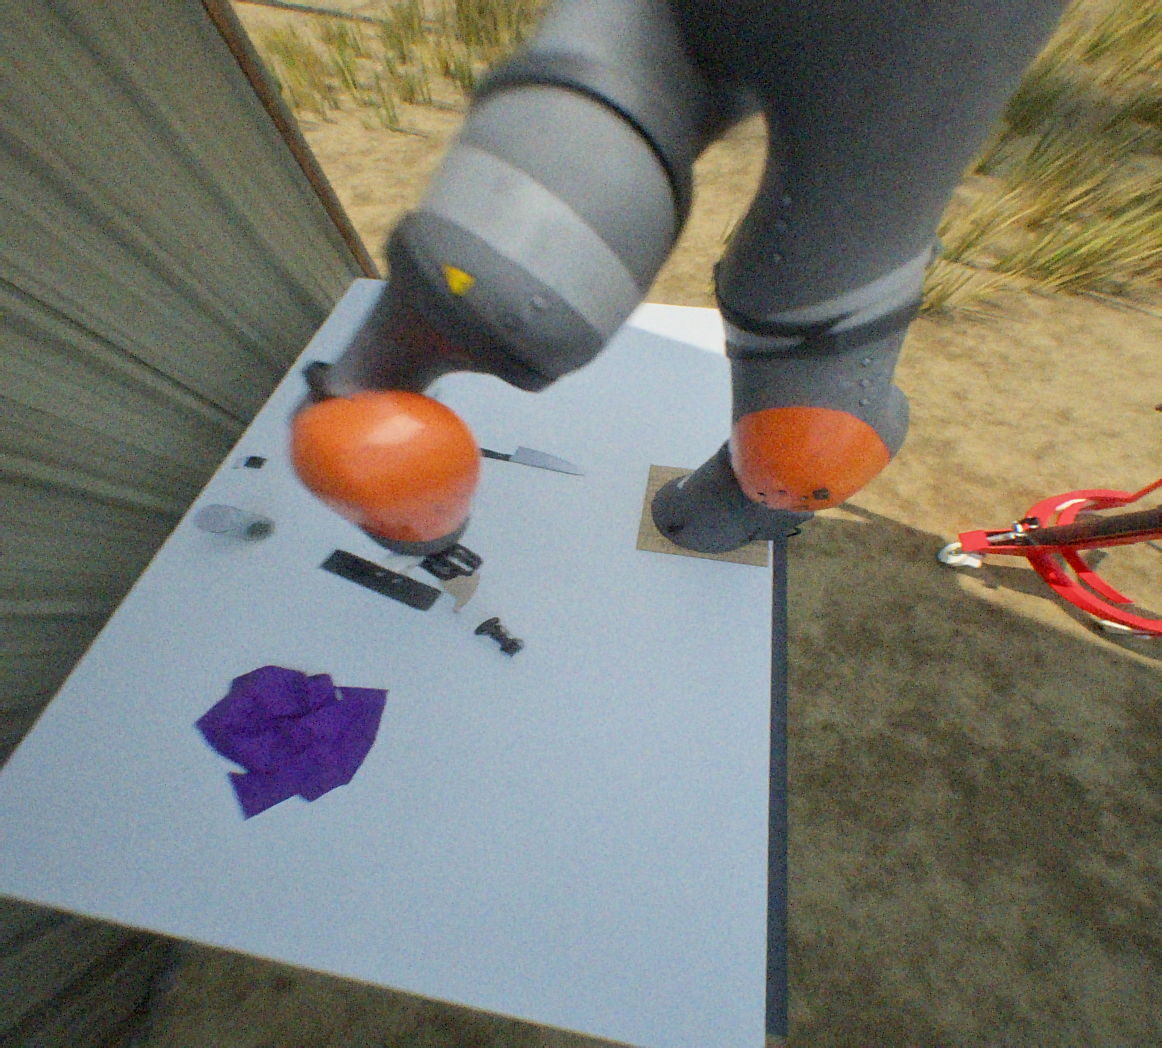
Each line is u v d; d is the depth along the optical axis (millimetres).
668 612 714
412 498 236
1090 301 2189
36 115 568
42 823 595
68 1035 887
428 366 268
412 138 3129
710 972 514
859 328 260
